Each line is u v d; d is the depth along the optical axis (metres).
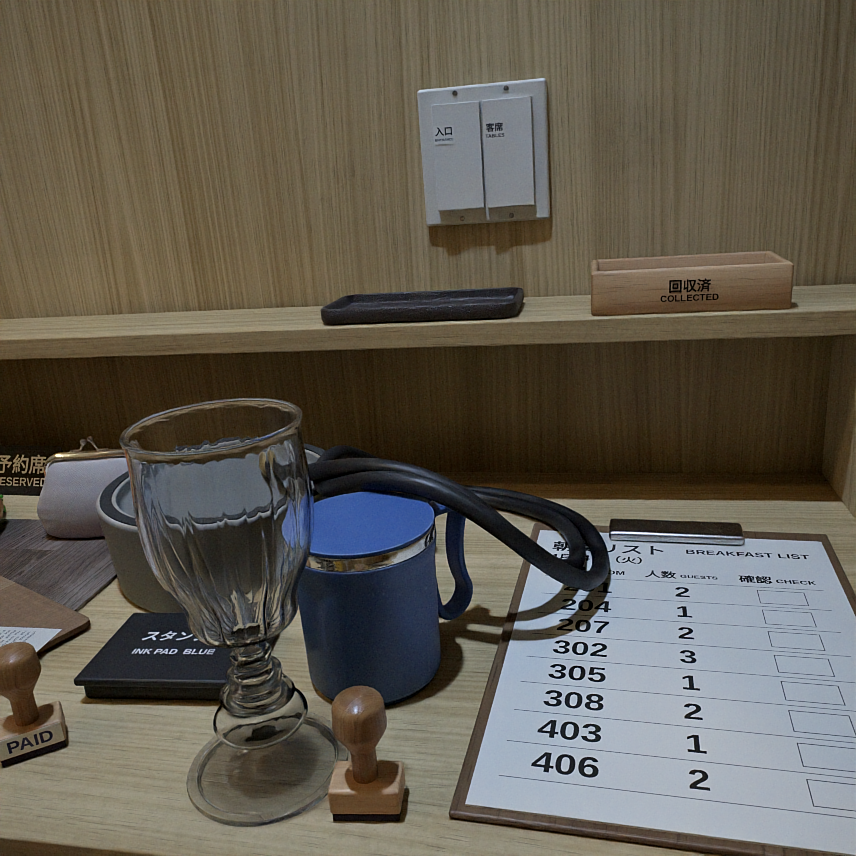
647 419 0.746
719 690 0.440
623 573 0.570
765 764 0.385
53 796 0.406
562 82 0.696
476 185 0.726
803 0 0.643
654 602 0.531
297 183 0.768
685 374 0.727
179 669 0.474
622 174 0.710
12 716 0.442
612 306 0.629
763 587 0.539
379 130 0.738
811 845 0.338
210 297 0.823
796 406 0.717
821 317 0.595
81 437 0.874
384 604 0.432
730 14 0.656
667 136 0.693
